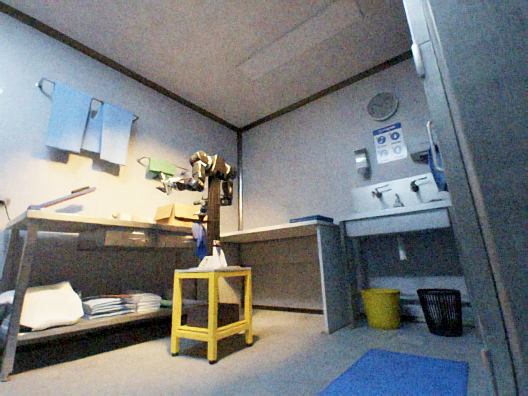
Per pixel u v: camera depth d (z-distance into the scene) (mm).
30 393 1062
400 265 2212
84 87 2261
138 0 1919
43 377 1232
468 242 569
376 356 1342
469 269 560
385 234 1997
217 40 2286
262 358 1388
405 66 2503
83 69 2283
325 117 2962
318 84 2898
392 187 2313
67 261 1931
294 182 3059
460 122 401
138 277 2309
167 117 2883
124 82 2562
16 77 1903
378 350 1431
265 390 1030
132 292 1991
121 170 2374
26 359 1499
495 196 358
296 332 1896
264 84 2870
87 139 2108
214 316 1388
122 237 1707
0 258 1661
